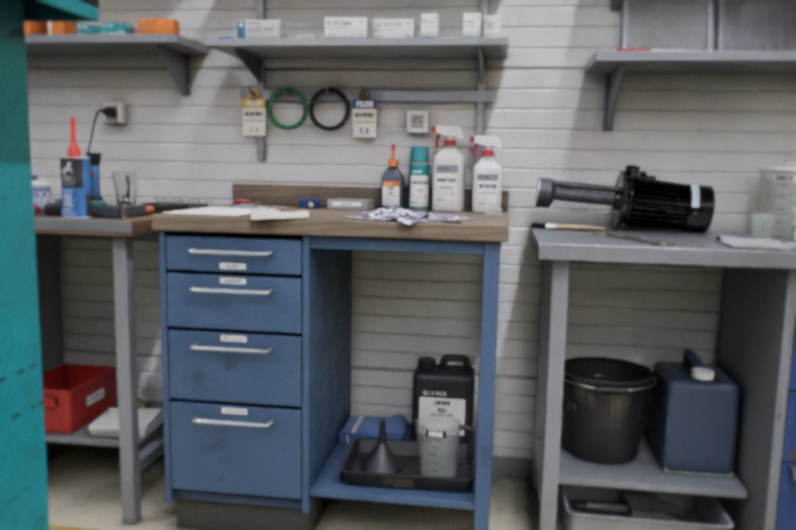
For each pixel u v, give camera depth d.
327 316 2.090
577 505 2.155
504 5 2.261
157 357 2.591
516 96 2.292
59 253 2.591
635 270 2.314
